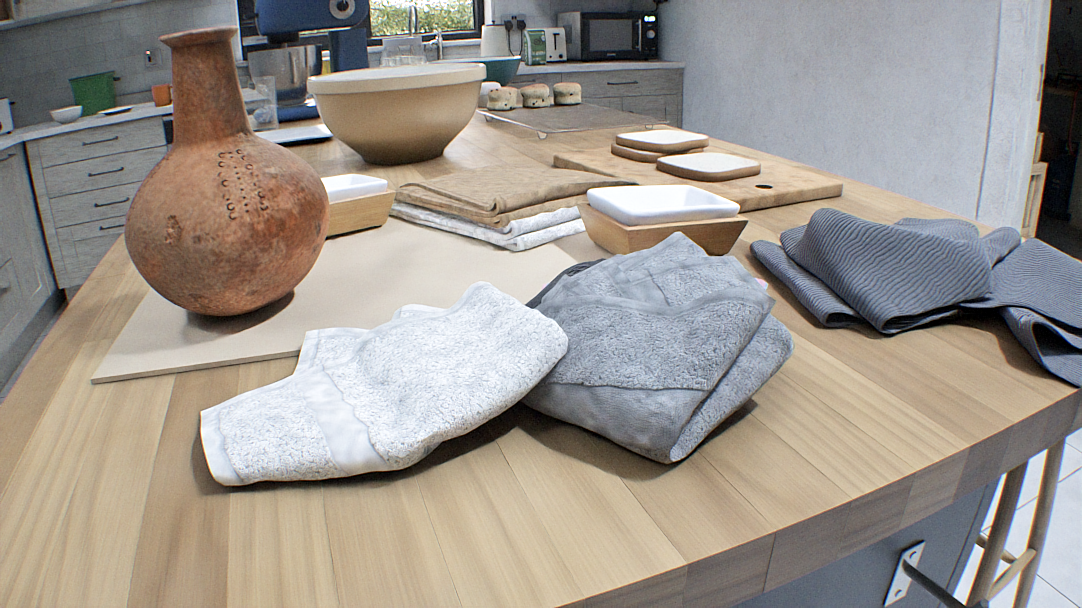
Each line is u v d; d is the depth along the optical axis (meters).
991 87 1.825
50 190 2.615
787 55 2.730
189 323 0.481
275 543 0.273
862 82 2.362
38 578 0.240
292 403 0.342
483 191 0.685
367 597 0.246
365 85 0.911
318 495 0.304
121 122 2.643
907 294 0.444
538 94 1.430
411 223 0.702
